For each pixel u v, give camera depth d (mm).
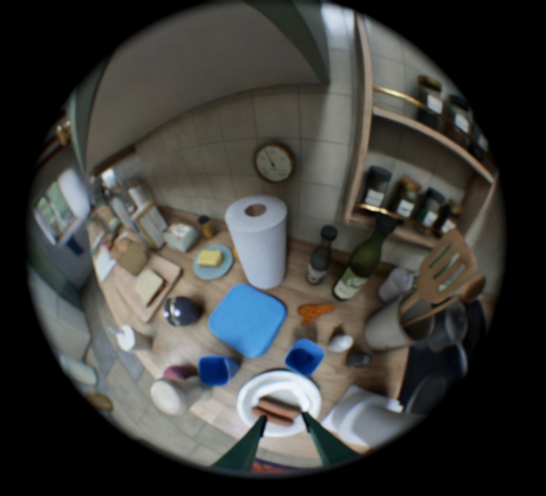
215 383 178
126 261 390
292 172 303
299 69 101
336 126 207
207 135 328
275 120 246
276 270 359
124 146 365
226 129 298
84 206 1326
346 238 378
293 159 286
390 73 76
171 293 415
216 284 435
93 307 1078
